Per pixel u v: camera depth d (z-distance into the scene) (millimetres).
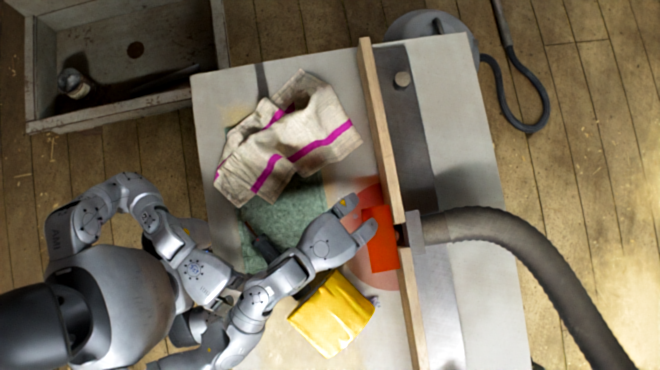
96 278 665
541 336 1733
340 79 926
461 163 905
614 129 1821
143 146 1835
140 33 1788
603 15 1880
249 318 694
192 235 1140
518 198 1795
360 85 924
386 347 868
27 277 1782
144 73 1768
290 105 917
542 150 1815
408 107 906
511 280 878
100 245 705
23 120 1857
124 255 746
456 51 930
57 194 1818
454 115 916
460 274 881
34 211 1812
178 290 1009
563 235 1776
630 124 1823
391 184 811
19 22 1911
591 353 664
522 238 753
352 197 793
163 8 1798
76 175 1827
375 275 883
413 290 791
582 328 684
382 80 913
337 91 923
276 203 895
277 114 898
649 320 1725
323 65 930
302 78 915
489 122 1830
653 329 1720
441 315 861
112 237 1798
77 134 1846
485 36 1871
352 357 865
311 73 928
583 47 1863
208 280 746
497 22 1878
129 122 1848
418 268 872
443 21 1406
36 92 1598
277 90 925
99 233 722
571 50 1862
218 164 910
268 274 670
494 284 878
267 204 895
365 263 885
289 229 889
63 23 1746
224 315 788
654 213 1779
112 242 1795
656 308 1730
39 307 481
